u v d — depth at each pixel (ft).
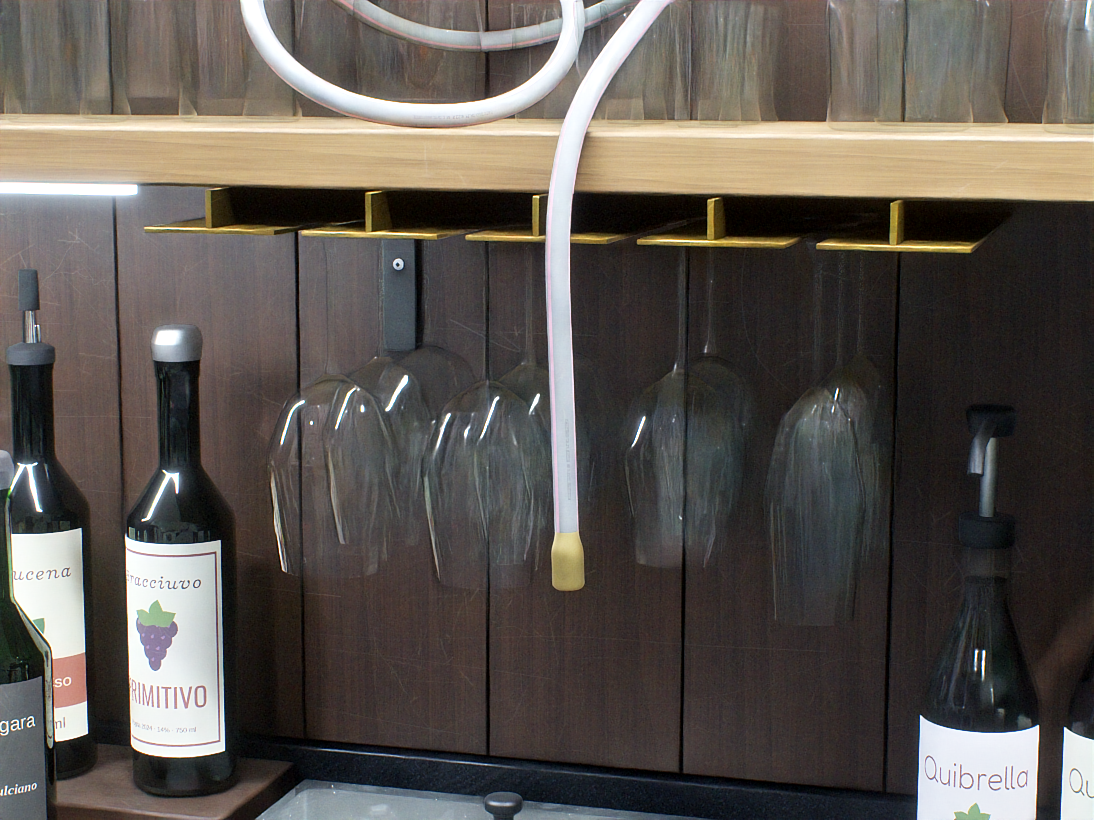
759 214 4.195
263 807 5.024
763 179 3.826
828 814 4.863
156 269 5.156
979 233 3.994
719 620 4.901
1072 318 4.588
